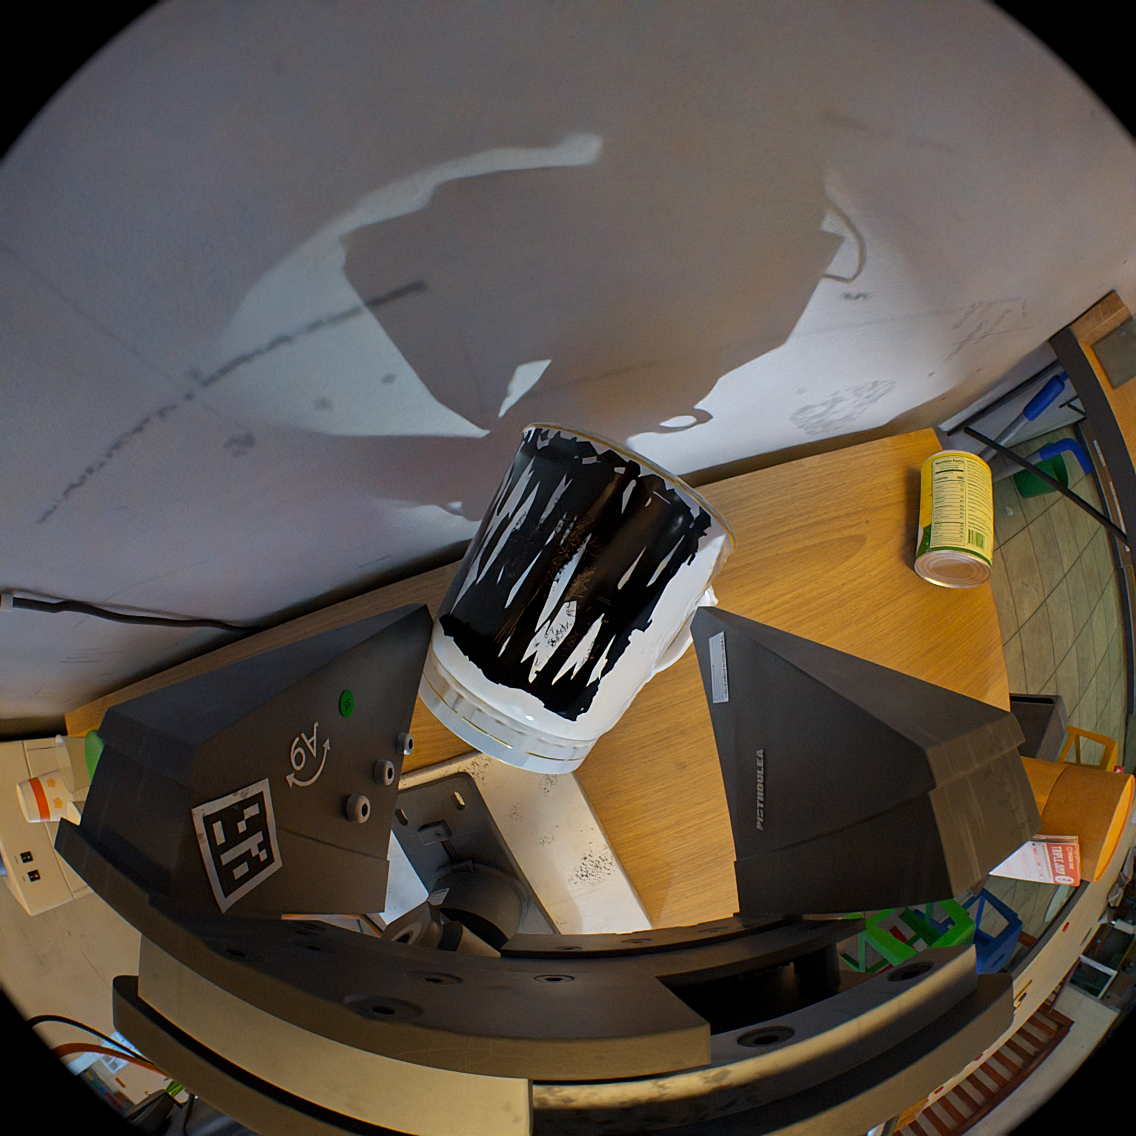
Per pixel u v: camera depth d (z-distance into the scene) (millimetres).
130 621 148
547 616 99
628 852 245
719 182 63
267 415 94
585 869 230
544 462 104
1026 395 306
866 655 267
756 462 320
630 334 122
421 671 111
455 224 63
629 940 57
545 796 239
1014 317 118
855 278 102
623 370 143
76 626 123
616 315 111
